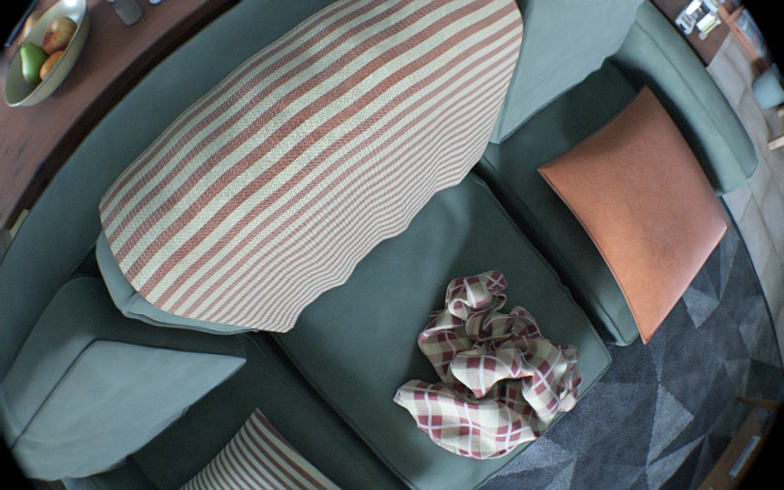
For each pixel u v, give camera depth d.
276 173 0.298
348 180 0.358
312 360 0.702
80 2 0.407
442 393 0.612
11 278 0.360
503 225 0.742
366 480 0.677
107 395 0.353
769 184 1.240
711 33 0.701
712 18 0.598
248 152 0.287
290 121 0.289
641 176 0.640
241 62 0.396
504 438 0.580
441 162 0.490
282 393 0.696
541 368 0.562
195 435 0.680
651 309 0.638
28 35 0.387
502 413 0.572
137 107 0.390
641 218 0.630
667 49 0.655
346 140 0.312
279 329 0.546
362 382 0.698
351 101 0.300
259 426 0.622
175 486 0.661
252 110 0.292
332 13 0.312
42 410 0.270
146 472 0.663
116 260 0.297
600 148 0.664
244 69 0.307
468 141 0.475
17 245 0.367
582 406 1.112
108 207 0.290
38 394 0.266
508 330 0.660
